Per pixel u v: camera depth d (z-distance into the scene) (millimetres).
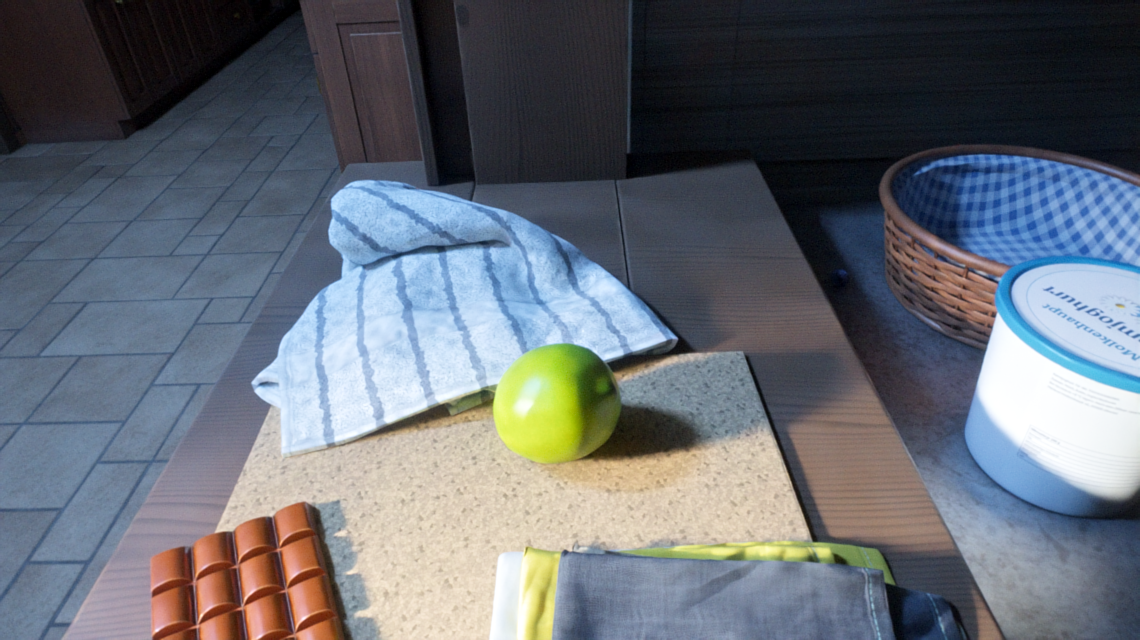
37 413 1854
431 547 355
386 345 443
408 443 415
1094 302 433
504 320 460
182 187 2977
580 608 302
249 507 381
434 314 468
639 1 813
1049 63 850
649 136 909
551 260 510
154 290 2323
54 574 1448
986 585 414
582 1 603
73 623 334
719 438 407
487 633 317
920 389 552
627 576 313
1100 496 433
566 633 292
